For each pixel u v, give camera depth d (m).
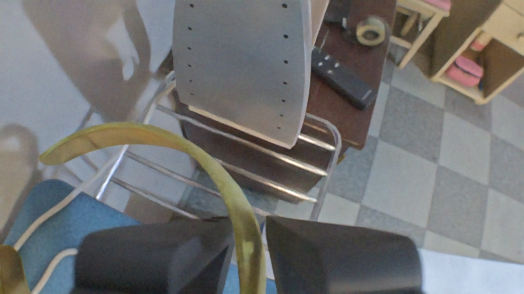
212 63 0.211
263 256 0.125
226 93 0.240
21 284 0.134
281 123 0.249
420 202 1.190
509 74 1.194
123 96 0.493
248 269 0.103
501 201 1.225
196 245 0.068
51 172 0.373
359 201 1.170
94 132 0.138
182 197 1.114
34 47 0.271
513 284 0.403
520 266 0.416
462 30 1.206
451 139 1.325
